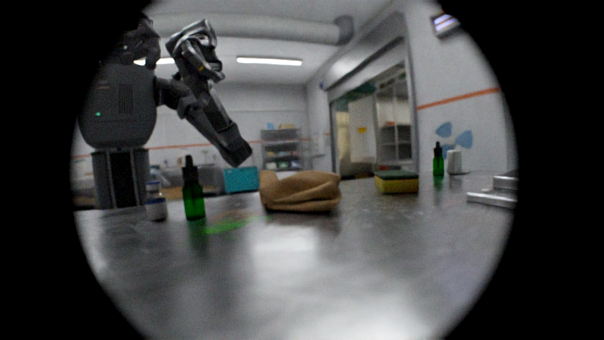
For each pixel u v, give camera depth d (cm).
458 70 195.2
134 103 62.8
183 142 545.5
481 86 173.3
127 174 76.3
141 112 64.9
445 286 9.6
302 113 644.8
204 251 16.8
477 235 14.6
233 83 571.6
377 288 10.5
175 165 542.9
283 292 10.9
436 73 223.3
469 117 193.4
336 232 19.1
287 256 15.2
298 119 642.0
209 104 60.8
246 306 9.9
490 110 169.0
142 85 64.6
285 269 13.3
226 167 539.4
